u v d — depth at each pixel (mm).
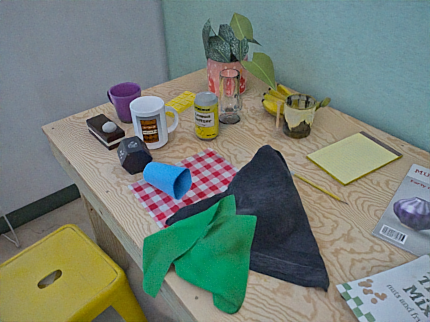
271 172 783
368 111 1057
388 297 587
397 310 569
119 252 1486
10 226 1572
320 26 1070
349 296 605
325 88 1144
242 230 707
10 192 1655
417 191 821
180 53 1727
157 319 1385
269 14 1203
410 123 972
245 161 925
